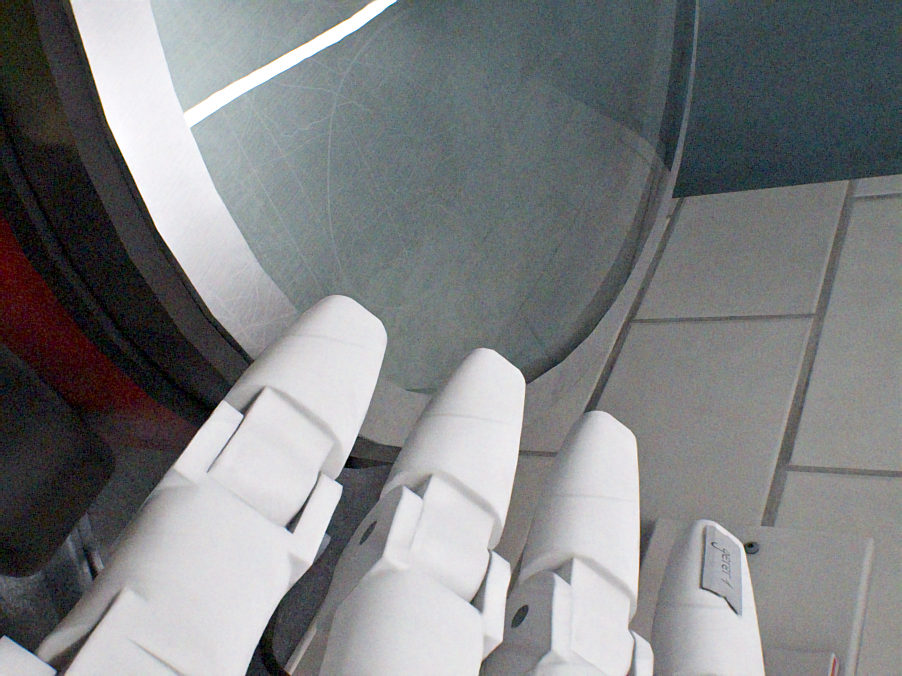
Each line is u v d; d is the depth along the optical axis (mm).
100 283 151
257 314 155
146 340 158
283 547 78
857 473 387
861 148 558
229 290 151
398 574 86
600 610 105
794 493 392
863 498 377
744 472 410
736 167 602
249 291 153
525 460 471
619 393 481
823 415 417
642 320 519
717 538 128
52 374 183
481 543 100
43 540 185
